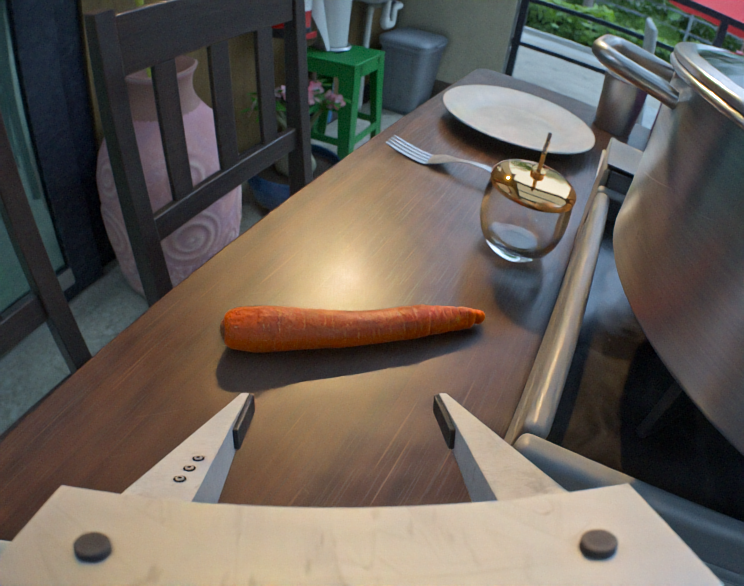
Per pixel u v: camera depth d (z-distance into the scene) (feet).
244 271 1.162
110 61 1.576
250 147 6.023
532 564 0.204
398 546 0.223
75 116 3.587
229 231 4.200
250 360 0.973
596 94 11.019
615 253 0.736
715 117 0.474
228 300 1.087
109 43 1.540
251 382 0.934
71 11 3.058
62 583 0.169
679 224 0.550
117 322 4.129
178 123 2.058
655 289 0.599
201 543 0.216
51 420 0.794
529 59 12.427
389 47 7.372
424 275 1.225
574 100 2.472
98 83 1.614
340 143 6.007
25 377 3.524
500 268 1.282
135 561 0.195
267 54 2.431
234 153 2.488
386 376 0.985
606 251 1.067
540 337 1.112
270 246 1.241
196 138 3.546
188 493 0.367
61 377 3.600
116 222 3.667
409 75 7.530
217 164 3.718
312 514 0.249
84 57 3.365
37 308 1.697
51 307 1.725
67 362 1.960
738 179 0.445
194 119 3.558
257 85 2.487
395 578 0.199
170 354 0.955
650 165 0.650
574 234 1.453
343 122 5.832
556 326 0.811
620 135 2.178
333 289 1.152
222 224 4.038
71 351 1.872
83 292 4.333
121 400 0.857
